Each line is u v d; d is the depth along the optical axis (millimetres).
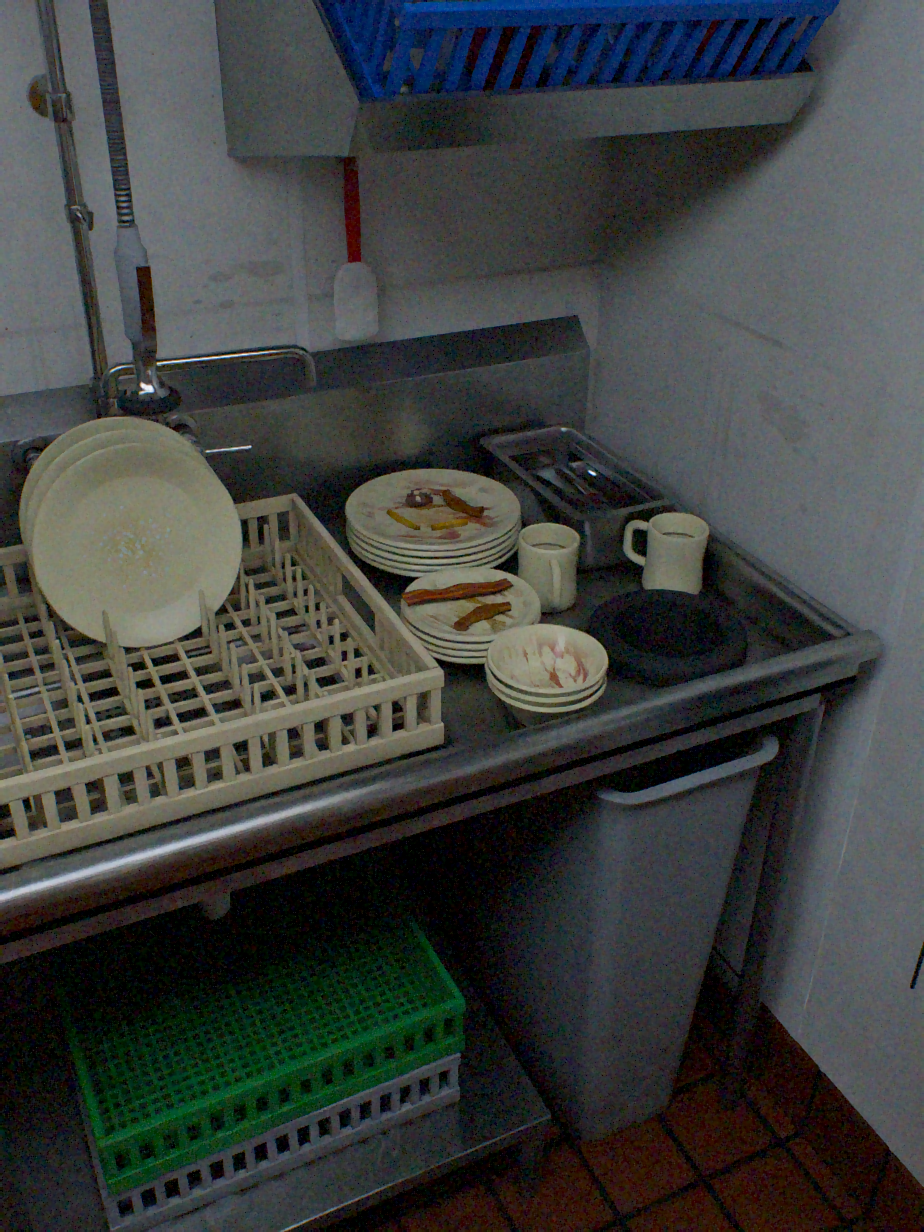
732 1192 1825
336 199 1659
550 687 1396
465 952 2229
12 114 1434
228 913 1881
